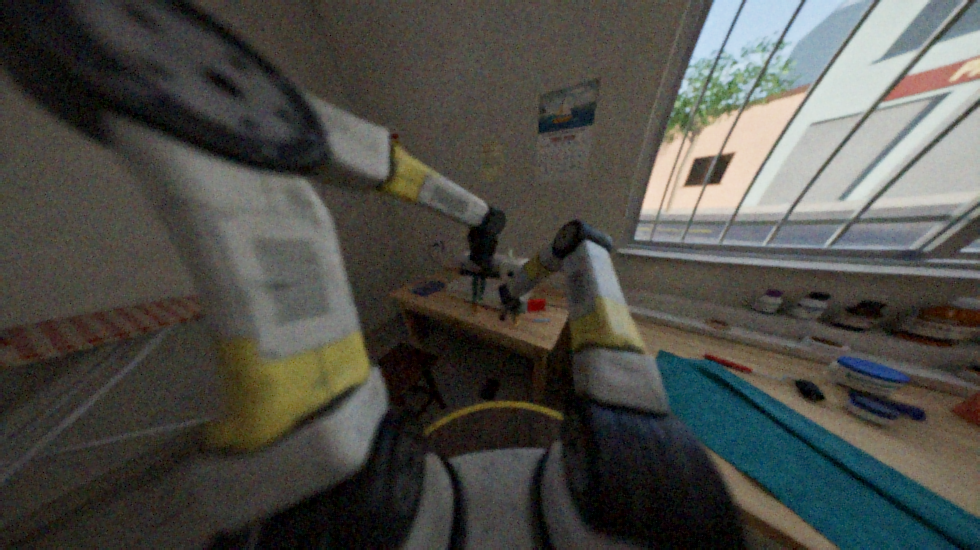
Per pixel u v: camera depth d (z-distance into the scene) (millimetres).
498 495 344
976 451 633
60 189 1030
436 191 345
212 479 181
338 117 237
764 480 519
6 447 1016
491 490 349
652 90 852
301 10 1424
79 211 1052
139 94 153
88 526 1170
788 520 483
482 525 321
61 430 957
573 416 274
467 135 1270
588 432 232
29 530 1189
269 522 200
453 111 1256
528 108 1064
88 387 1150
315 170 248
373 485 205
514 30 988
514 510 331
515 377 1617
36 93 172
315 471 193
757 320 909
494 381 1536
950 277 761
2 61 163
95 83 148
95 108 162
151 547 1071
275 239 186
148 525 1127
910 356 806
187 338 1271
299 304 192
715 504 208
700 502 208
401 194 312
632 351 295
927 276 771
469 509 333
